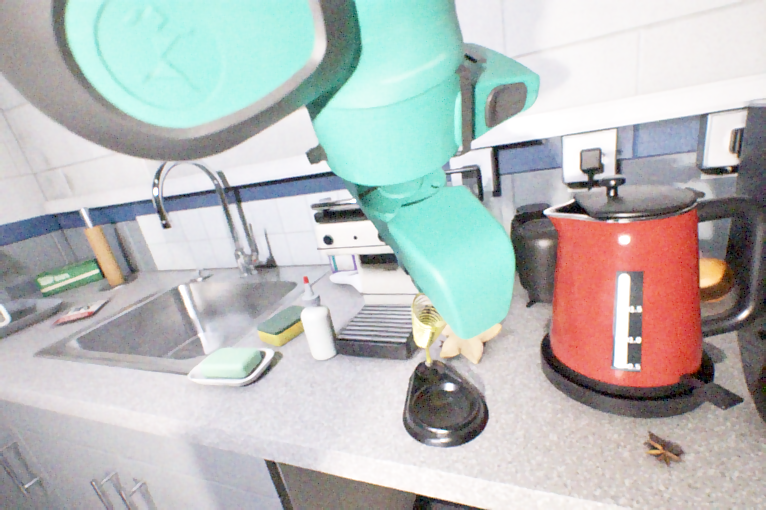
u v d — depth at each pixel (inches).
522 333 22.95
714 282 21.21
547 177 30.96
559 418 16.45
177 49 4.42
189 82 4.70
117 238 54.83
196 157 5.87
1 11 3.86
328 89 6.61
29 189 55.30
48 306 45.62
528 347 21.55
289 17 4.68
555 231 23.63
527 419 16.72
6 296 52.66
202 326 46.88
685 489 12.71
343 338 23.72
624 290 14.71
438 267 8.04
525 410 17.22
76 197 52.34
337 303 32.06
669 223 13.76
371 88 6.51
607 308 15.27
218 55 4.62
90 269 54.16
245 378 23.54
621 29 25.67
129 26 4.12
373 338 22.85
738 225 23.33
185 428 21.20
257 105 5.15
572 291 16.40
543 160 30.56
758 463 13.07
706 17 23.96
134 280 51.15
